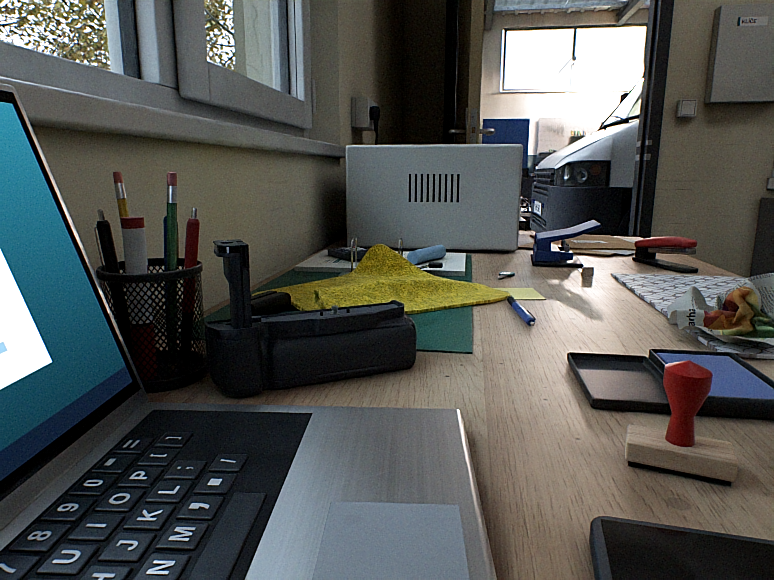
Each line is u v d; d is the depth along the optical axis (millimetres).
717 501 296
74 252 353
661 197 2601
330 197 1356
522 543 263
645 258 1067
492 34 10971
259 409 372
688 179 2567
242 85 944
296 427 346
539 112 11132
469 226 1183
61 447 294
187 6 755
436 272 923
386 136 2220
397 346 480
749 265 2603
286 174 1026
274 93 1097
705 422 390
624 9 10171
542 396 434
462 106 2131
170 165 628
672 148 2551
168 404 380
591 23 10666
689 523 278
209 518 253
